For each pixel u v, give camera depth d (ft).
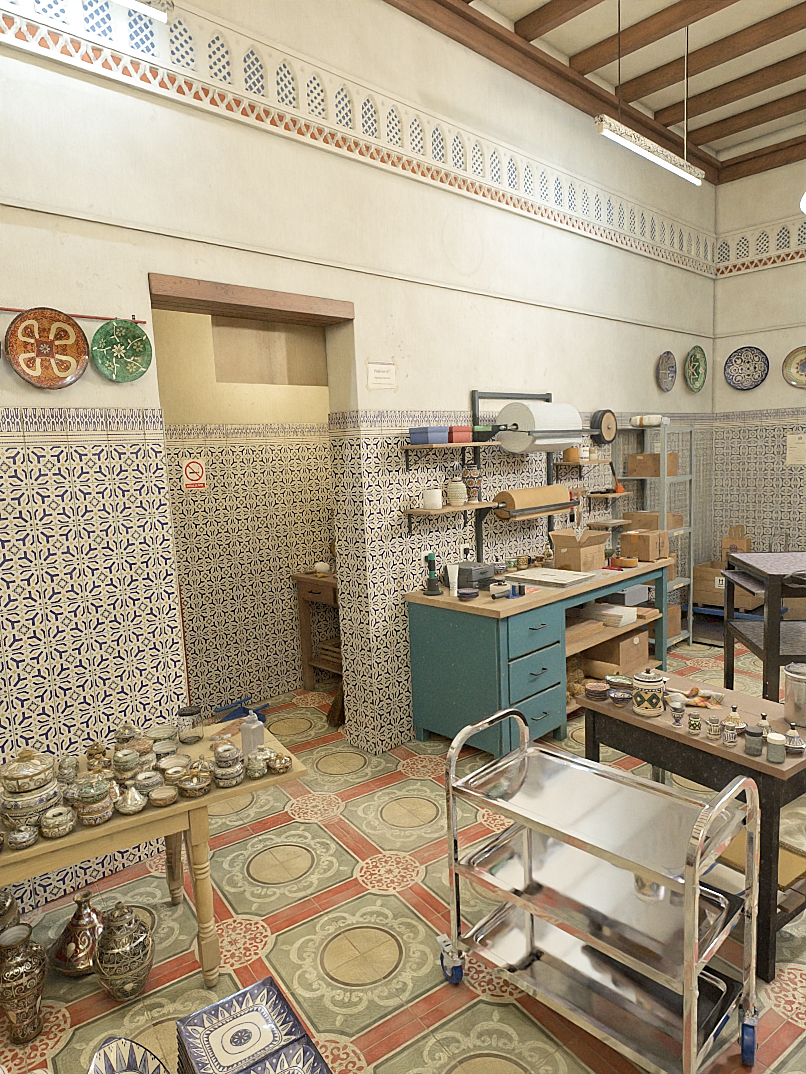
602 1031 5.827
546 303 15.311
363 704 12.729
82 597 8.865
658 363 19.186
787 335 20.057
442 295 13.097
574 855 6.996
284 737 13.652
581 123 15.880
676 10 13.608
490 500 14.450
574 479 16.597
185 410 14.063
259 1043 3.432
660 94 17.211
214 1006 3.621
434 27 12.437
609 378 17.450
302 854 9.641
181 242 9.494
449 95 12.880
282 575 15.928
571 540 14.045
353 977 7.345
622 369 17.863
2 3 7.786
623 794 6.522
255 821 10.564
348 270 11.514
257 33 10.081
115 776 7.142
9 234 8.054
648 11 13.843
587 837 5.763
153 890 8.981
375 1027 6.696
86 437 8.772
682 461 20.558
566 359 16.081
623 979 6.434
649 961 5.474
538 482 15.588
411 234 12.445
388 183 11.993
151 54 9.018
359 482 12.031
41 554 8.495
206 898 7.127
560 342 15.869
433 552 13.350
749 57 15.698
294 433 15.903
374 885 8.884
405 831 10.105
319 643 16.191
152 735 8.410
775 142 19.675
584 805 6.357
